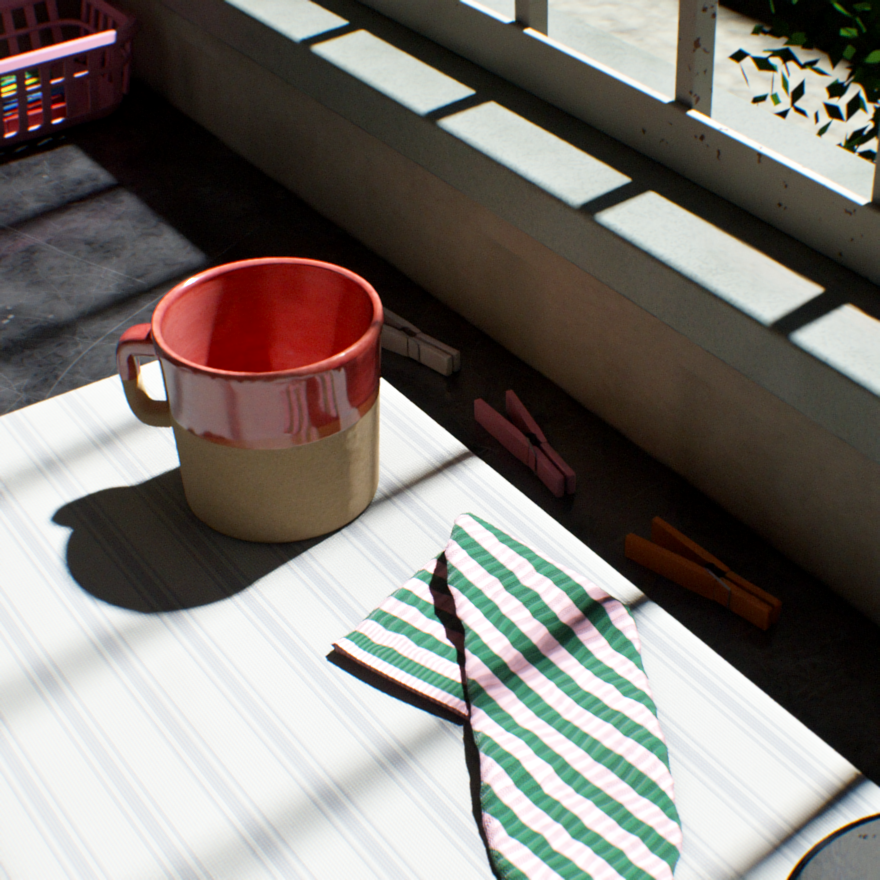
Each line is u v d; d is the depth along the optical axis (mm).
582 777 549
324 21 874
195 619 625
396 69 818
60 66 1082
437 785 554
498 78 806
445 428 745
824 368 597
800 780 550
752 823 536
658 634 613
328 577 644
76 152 989
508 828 532
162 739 573
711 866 521
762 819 537
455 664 596
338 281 673
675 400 699
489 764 549
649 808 537
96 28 1056
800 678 608
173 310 659
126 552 658
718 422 678
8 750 569
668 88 793
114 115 1031
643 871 515
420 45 843
